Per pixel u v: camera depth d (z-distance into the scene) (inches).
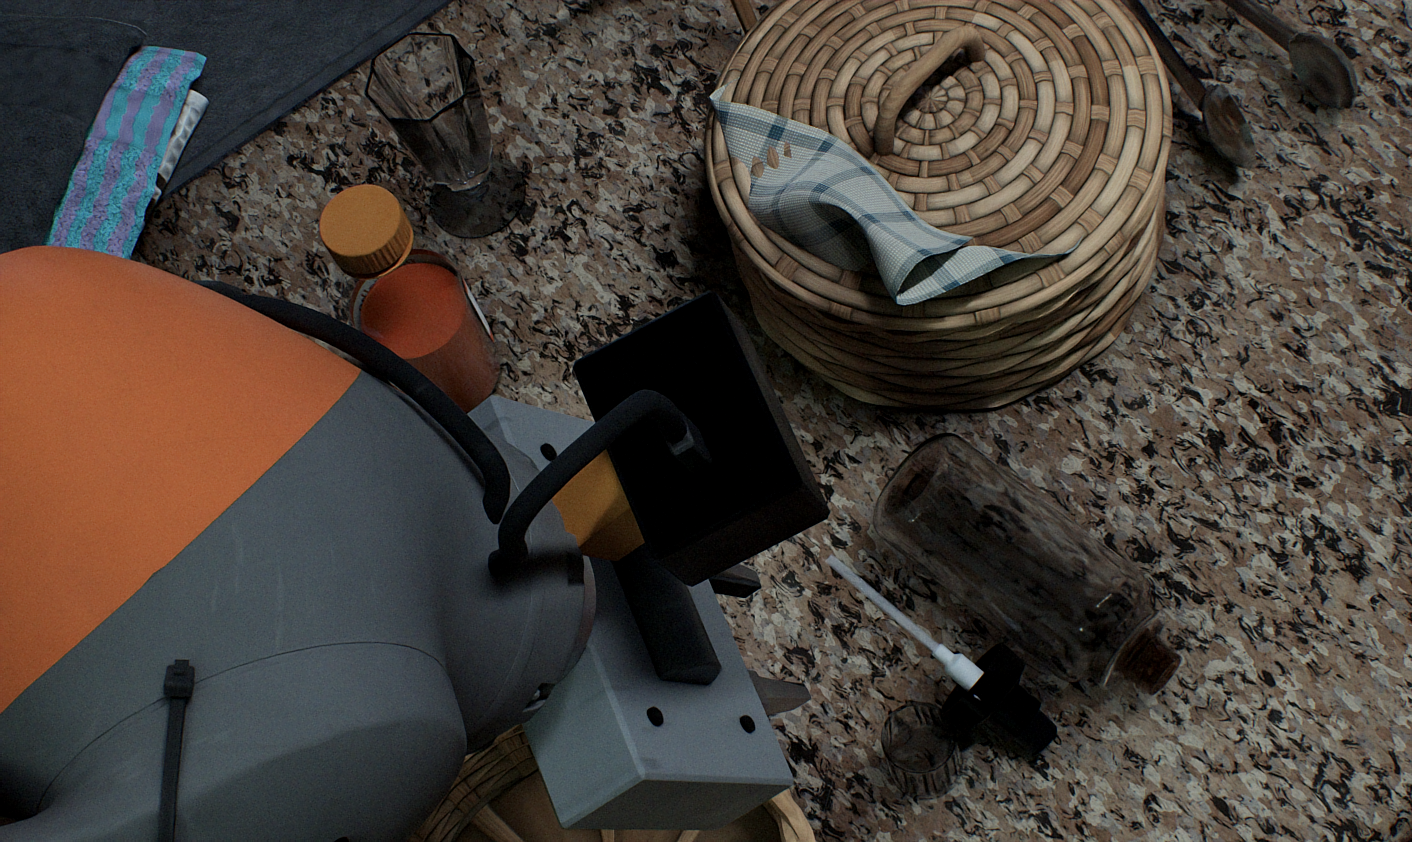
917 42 38.53
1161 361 39.65
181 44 47.17
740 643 38.76
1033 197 36.91
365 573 19.29
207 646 18.35
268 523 18.74
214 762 18.02
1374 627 36.73
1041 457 39.26
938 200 37.10
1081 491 38.82
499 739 36.19
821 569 39.09
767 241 37.89
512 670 22.56
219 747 18.07
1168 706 36.80
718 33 44.81
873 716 37.69
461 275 39.99
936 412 40.05
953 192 37.13
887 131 37.05
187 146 45.89
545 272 43.01
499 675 22.41
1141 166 37.15
